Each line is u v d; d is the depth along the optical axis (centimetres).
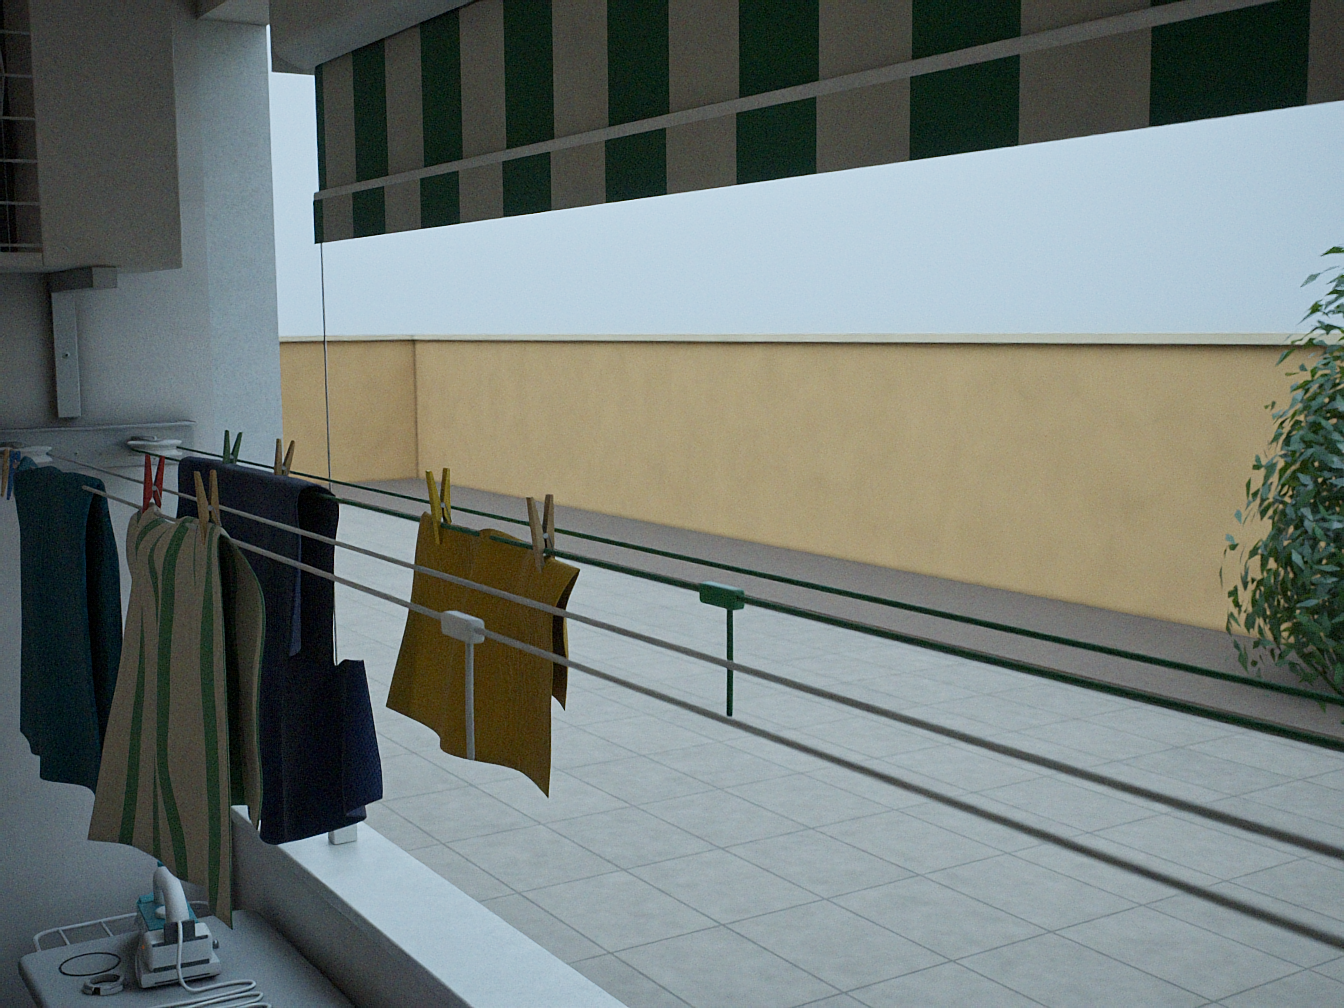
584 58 169.3
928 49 124.0
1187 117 102.2
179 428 267.5
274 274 274.5
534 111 179.7
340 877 236.7
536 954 206.9
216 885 149.0
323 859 244.8
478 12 189.9
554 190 174.7
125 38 229.2
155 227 234.0
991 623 99.1
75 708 200.2
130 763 166.6
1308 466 720.8
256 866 269.0
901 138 125.7
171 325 265.7
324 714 184.0
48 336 255.5
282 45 233.5
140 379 263.8
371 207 219.7
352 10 209.6
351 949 231.7
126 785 166.5
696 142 150.4
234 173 269.2
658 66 157.1
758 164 142.2
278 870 258.8
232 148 268.6
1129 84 106.0
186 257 265.9
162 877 238.9
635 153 159.8
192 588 153.0
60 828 263.9
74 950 247.4
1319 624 711.6
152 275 263.2
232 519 202.2
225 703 144.1
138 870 271.5
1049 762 67.9
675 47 154.3
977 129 118.5
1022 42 114.3
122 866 270.0
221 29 265.7
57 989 232.9
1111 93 107.4
